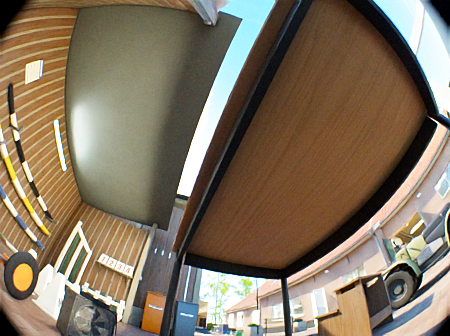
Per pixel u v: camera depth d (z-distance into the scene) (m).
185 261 0.710
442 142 2.576
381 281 0.876
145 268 3.432
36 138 1.432
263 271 0.813
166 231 4.540
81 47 1.402
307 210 0.537
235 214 0.557
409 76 0.215
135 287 2.624
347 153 0.397
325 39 0.236
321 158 0.413
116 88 2.011
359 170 0.427
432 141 3.761
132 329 1.543
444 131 2.442
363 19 0.173
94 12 1.072
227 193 0.502
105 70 1.786
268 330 7.830
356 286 0.811
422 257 0.869
